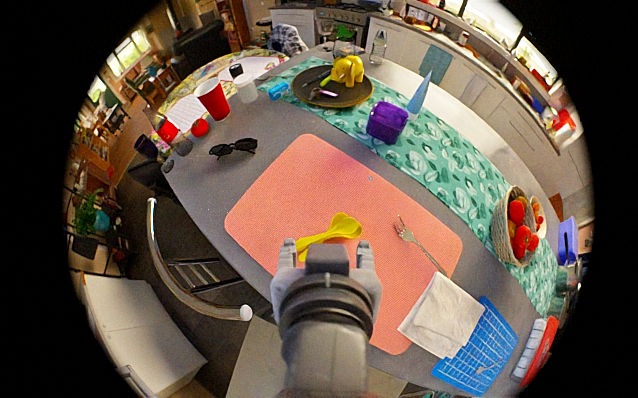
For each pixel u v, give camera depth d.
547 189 0.889
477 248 0.344
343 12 1.020
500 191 0.397
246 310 0.283
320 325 0.081
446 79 1.091
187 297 0.276
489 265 0.329
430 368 0.254
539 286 0.288
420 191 0.386
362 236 0.350
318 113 0.452
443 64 0.957
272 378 0.359
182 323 0.977
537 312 0.255
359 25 1.126
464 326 0.275
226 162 0.402
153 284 1.052
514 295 0.294
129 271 1.048
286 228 0.352
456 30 0.844
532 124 0.695
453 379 0.230
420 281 0.321
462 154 0.429
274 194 0.374
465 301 0.295
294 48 0.792
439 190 0.388
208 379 0.816
